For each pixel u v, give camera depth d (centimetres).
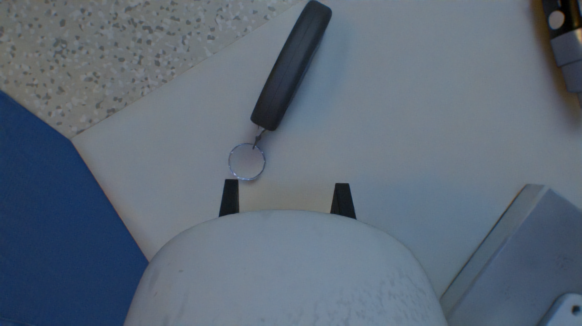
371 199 21.2
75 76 20.3
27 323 20.0
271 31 21.0
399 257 8.7
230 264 7.7
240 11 20.9
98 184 20.2
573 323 19.5
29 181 20.0
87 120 20.4
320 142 21.0
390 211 21.2
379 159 21.2
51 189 20.1
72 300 20.1
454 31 21.6
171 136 20.5
